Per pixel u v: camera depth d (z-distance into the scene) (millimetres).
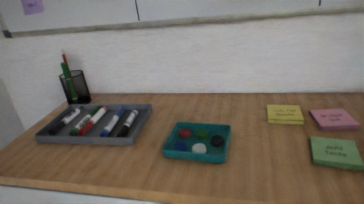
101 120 681
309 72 688
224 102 703
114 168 504
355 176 418
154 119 662
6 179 523
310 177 427
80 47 814
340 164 435
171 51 750
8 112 981
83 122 653
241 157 491
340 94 670
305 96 682
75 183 479
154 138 583
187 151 520
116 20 730
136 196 455
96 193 477
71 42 813
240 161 481
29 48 861
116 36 768
